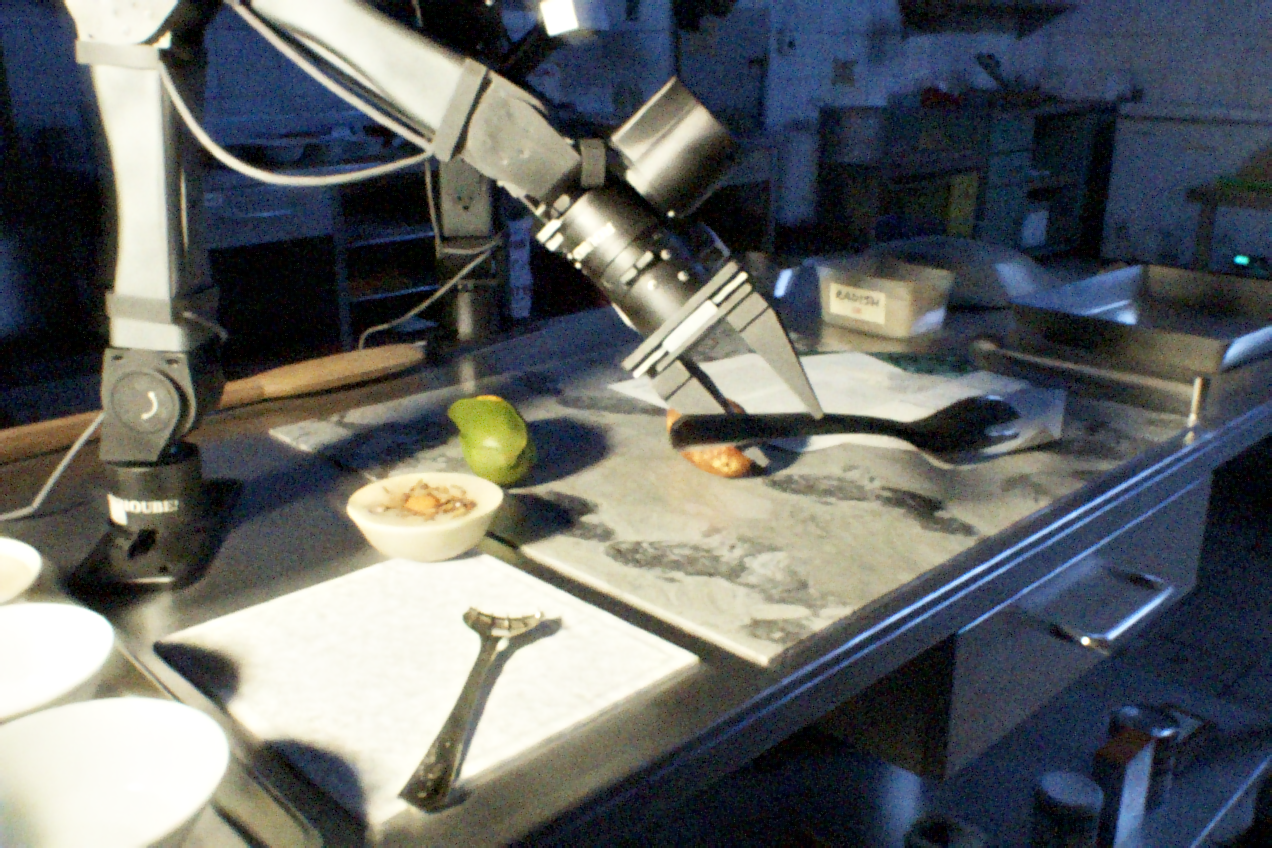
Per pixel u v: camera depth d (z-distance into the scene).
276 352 3.731
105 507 0.928
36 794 0.535
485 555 0.833
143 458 0.813
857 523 0.892
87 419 1.061
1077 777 1.451
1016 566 0.862
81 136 3.302
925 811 1.561
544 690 0.660
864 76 5.822
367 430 1.102
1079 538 0.933
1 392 2.739
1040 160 6.604
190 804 0.524
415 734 0.618
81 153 3.312
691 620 0.743
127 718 0.556
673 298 0.750
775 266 1.690
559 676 0.675
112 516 0.865
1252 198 2.868
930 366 1.318
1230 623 2.490
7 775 0.530
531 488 0.960
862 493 0.951
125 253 0.775
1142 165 6.173
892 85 6.004
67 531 0.883
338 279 3.322
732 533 0.874
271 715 0.635
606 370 1.303
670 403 0.756
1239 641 2.415
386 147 3.737
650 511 0.914
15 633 0.641
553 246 0.782
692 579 0.799
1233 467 3.398
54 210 3.320
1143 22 6.626
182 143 0.766
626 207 0.758
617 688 0.662
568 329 1.499
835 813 1.556
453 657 0.695
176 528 0.843
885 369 1.304
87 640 0.631
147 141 0.752
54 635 0.640
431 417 1.140
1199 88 6.491
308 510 0.923
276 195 3.117
